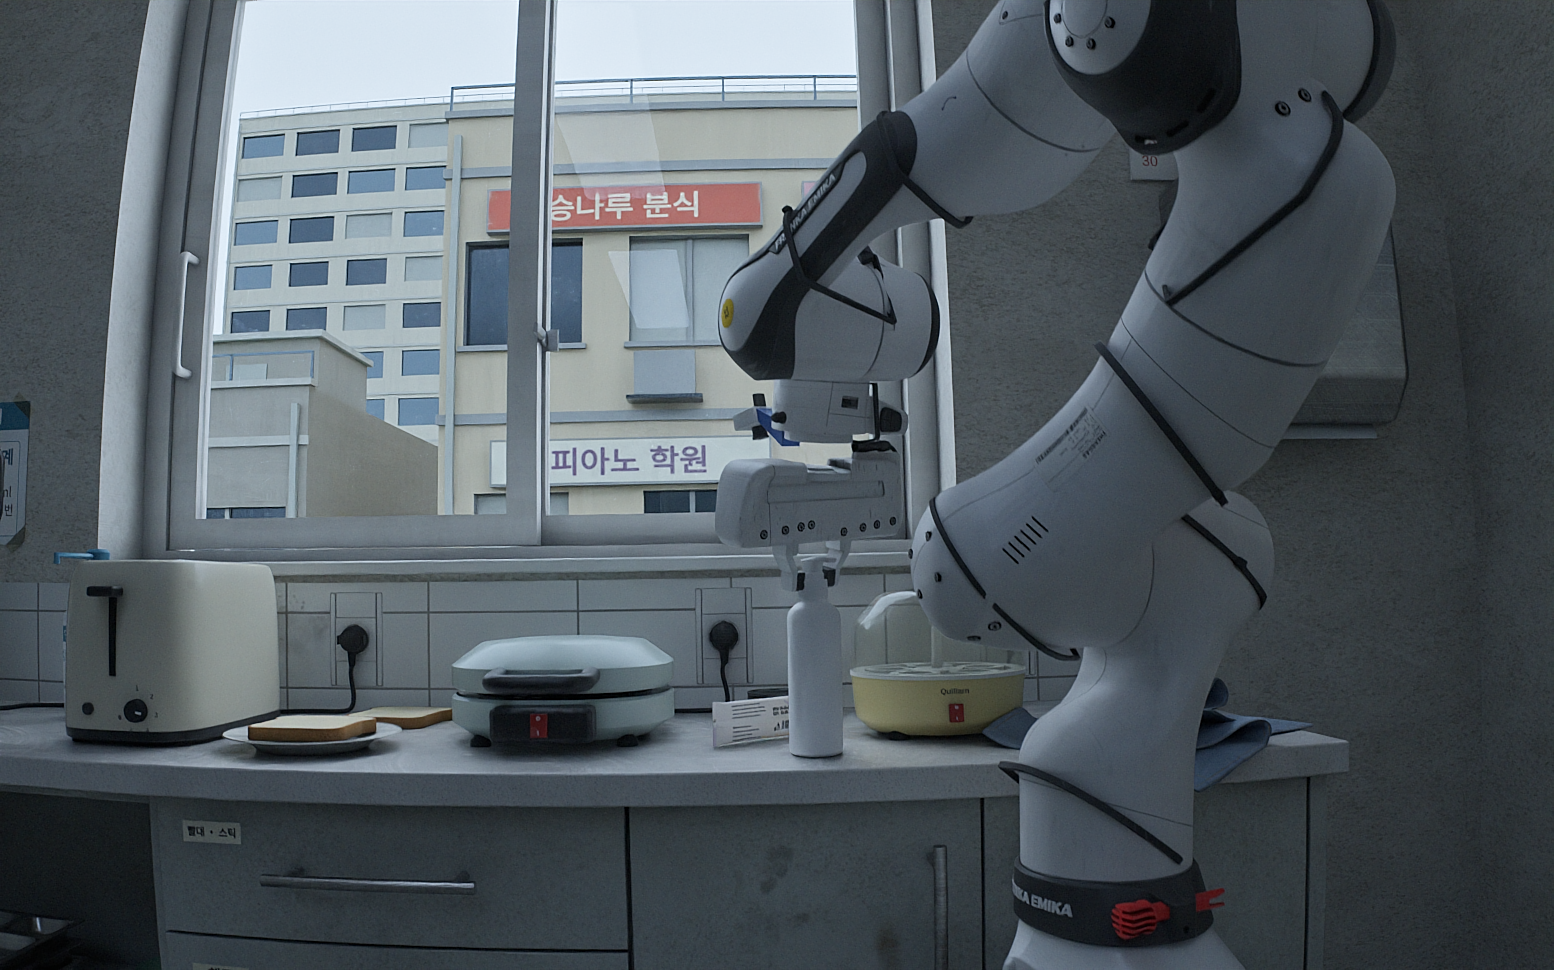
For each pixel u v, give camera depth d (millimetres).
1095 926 580
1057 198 1396
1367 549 1360
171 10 1478
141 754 911
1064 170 637
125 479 1411
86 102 1391
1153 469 545
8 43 1400
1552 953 1142
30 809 1279
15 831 1276
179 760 888
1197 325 505
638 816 904
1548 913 1162
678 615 1333
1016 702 1034
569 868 898
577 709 959
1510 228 1257
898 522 1002
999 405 1369
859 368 825
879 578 1341
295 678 1317
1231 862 907
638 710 1014
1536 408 1228
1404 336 1255
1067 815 604
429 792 863
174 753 926
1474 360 1357
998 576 581
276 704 1171
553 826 902
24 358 1355
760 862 902
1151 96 460
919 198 662
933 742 1003
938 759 903
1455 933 1313
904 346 820
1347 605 1353
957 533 596
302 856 895
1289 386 505
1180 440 527
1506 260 1271
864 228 693
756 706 1035
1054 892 602
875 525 984
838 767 878
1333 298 473
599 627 1330
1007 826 907
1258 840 909
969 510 598
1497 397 1309
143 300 1456
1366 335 1252
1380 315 1254
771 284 763
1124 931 559
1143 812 590
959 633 610
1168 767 597
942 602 605
